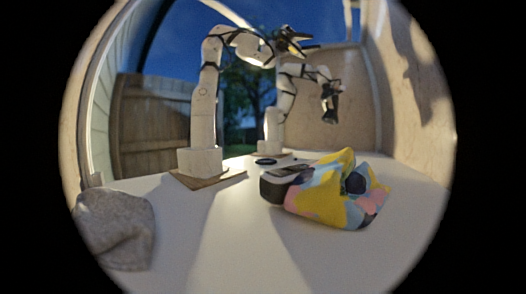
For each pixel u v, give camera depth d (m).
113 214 0.071
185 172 0.331
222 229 0.138
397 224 0.067
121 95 0.684
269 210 0.189
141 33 0.872
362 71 0.649
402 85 0.247
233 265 0.081
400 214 0.079
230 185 0.297
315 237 0.114
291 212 0.178
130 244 0.051
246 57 0.409
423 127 0.145
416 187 0.107
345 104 0.784
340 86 0.484
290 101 0.772
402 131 0.315
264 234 0.131
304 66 0.541
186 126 1.474
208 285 0.051
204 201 0.209
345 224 0.110
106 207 0.067
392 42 0.184
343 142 0.820
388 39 0.203
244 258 0.091
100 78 0.214
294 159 0.598
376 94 0.595
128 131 0.830
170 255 0.072
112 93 0.549
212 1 0.348
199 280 0.054
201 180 0.297
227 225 0.148
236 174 0.365
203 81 0.442
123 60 0.589
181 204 0.185
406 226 0.050
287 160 0.586
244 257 0.093
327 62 0.812
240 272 0.072
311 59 0.887
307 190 0.158
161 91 1.096
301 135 1.016
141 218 0.103
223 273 0.069
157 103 1.106
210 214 0.170
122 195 0.113
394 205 0.108
